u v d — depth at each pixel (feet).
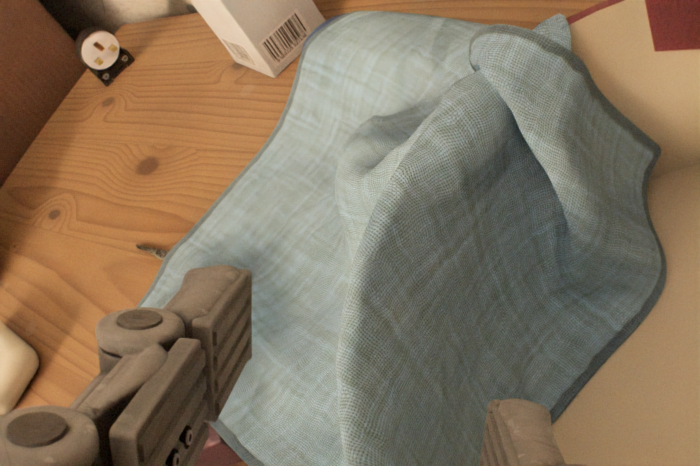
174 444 0.301
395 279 0.718
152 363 0.314
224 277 0.432
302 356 1.089
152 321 0.354
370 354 0.649
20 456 0.226
